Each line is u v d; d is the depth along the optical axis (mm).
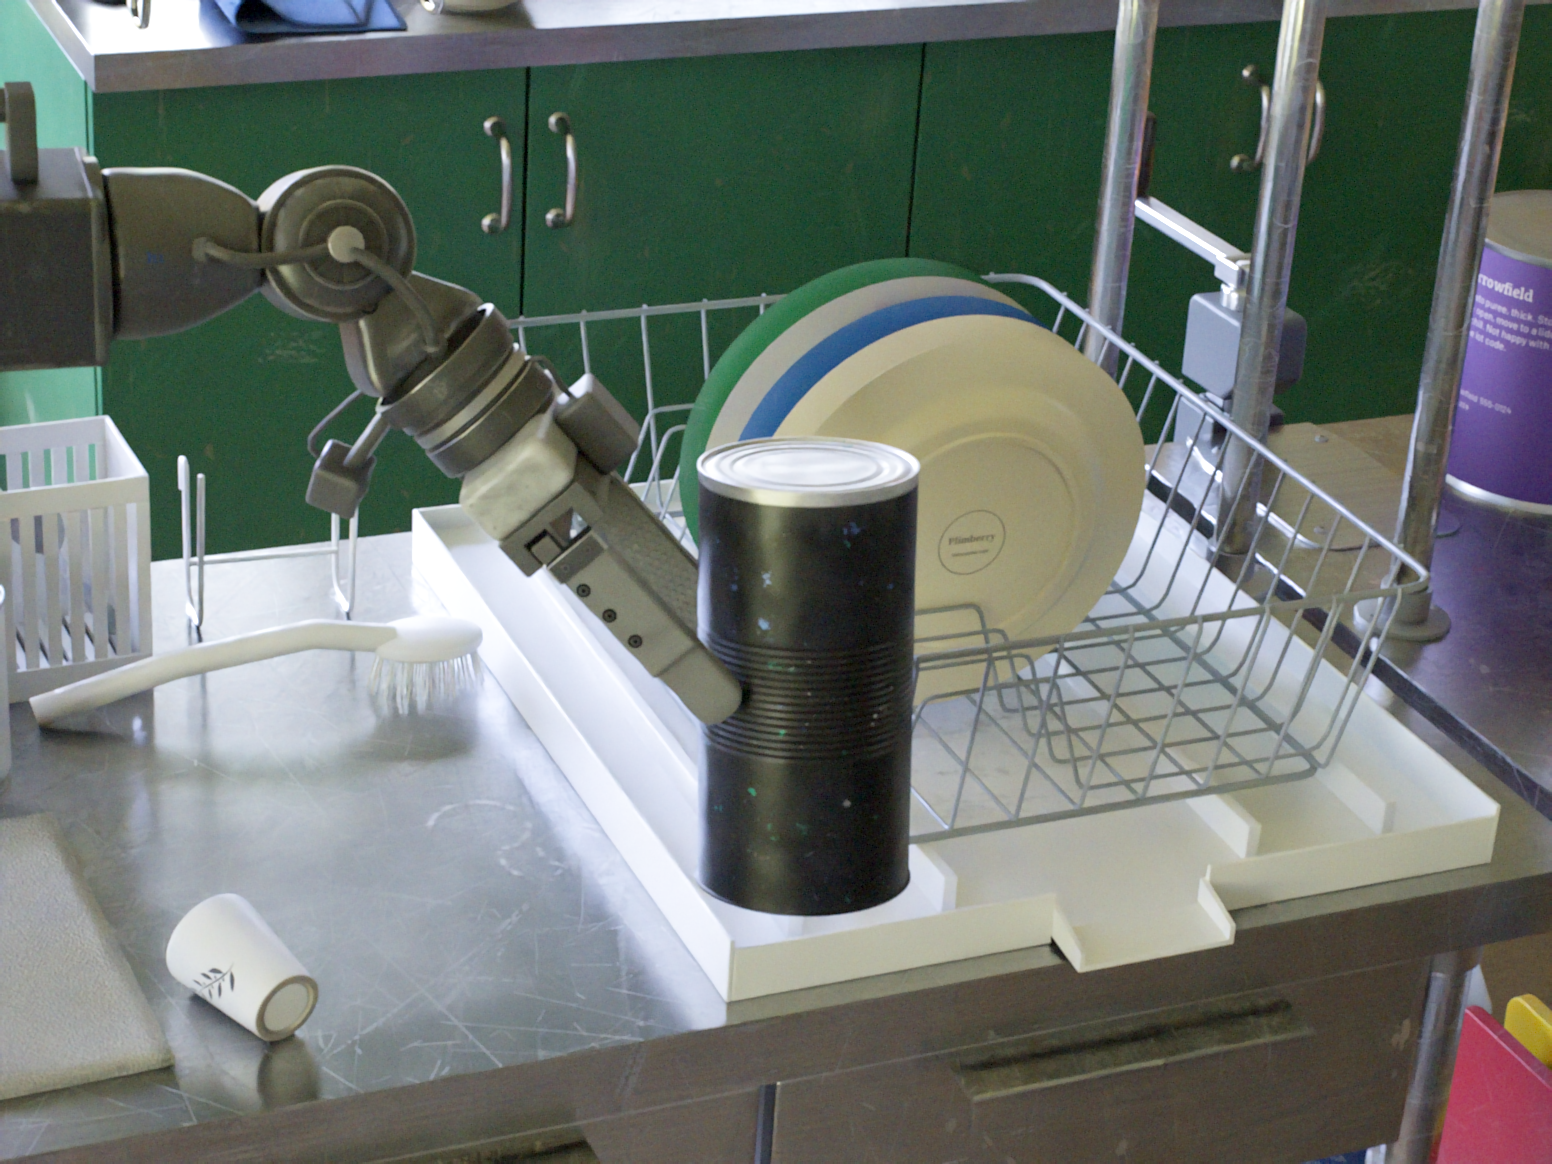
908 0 3088
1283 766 1792
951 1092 1626
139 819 1685
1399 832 1694
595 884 1654
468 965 1578
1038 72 3185
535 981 1568
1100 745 1650
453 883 1646
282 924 1601
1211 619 1621
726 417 1738
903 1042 1594
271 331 2976
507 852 1678
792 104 3091
